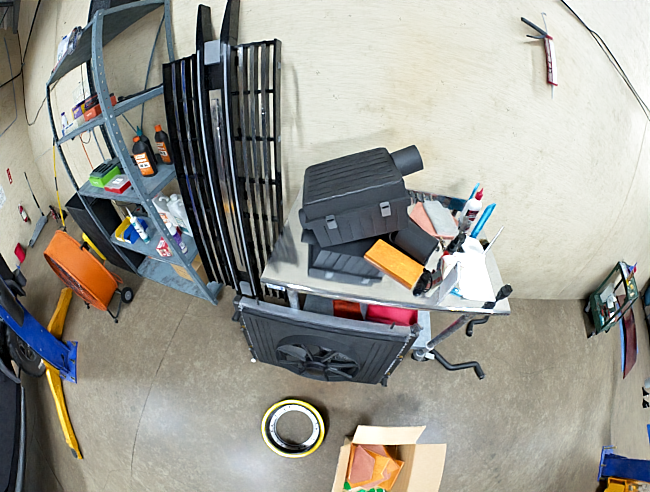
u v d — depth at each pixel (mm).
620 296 1019
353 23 592
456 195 1017
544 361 1053
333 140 963
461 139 815
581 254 994
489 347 1264
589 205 733
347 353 887
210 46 621
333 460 841
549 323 1285
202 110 774
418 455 646
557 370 938
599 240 833
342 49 674
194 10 560
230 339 1364
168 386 1062
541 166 752
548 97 519
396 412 1038
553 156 688
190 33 648
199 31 579
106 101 476
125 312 1393
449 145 851
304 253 779
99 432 532
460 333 1375
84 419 524
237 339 1368
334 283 694
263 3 560
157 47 682
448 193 1021
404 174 661
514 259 1221
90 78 714
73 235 1994
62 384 625
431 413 1005
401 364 1258
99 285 1101
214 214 1065
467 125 764
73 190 1813
